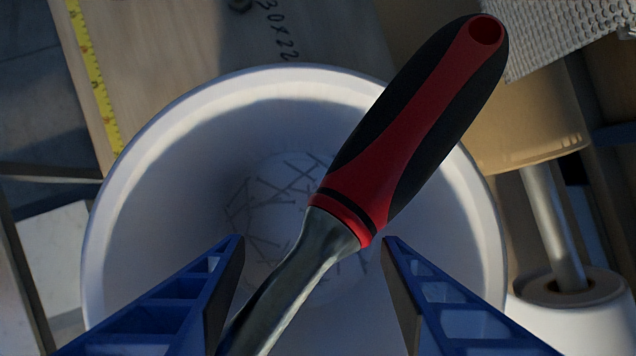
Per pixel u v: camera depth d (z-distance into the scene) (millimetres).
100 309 237
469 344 70
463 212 269
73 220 1024
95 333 72
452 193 275
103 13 501
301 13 513
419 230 360
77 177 900
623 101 489
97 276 238
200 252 421
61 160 1273
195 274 96
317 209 110
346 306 463
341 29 515
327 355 374
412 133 116
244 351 96
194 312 79
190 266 100
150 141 241
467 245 274
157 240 316
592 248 1128
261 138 391
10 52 1277
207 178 385
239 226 497
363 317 412
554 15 529
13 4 1282
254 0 511
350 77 246
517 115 321
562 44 528
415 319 82
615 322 318
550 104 316
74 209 1025
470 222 264
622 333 319
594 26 496
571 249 348
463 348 69
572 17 524
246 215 498
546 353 68
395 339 337
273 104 291
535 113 316
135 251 280
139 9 504
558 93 318
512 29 317
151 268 305
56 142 1274
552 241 353
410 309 86
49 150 1272
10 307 615
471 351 70
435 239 326
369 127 120
